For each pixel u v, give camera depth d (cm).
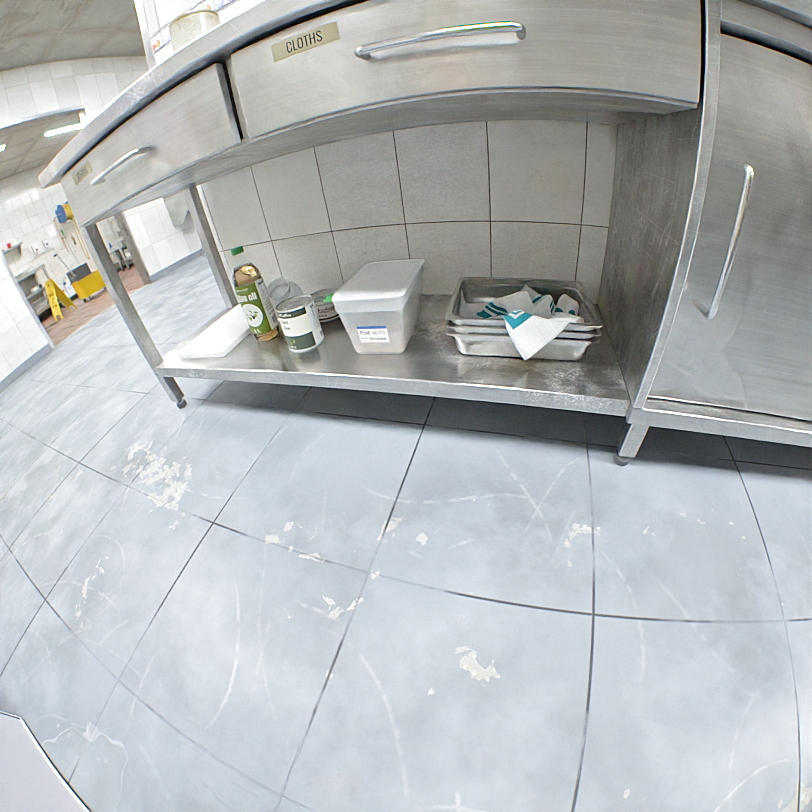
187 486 81.3
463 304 83.2
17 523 75.0
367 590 57.8
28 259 366.8
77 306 378.1
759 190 28.6
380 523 68.2
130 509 76.8
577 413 84.5
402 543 64.3
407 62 30.6
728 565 48.5
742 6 12.0
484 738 37.9
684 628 43.1
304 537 67.3
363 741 39.0
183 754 35.8
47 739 31.4
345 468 80.3
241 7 51.7
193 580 61.0
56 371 176.3
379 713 42.1
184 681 45.4
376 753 37.6
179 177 55.0
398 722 40.9
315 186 91.1
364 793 33.2
